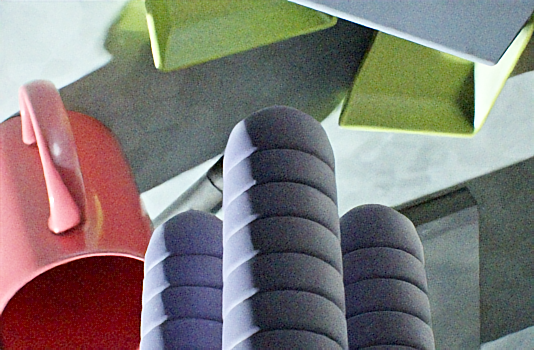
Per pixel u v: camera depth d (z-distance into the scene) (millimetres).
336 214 168
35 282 557
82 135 529
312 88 584
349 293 186
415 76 594
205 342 180
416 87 600
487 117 640
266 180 166
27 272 467
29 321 534
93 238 475
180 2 518
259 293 155
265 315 152
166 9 516
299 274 156
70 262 571
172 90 555
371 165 634
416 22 300
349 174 633
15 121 531
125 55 533
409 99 602
